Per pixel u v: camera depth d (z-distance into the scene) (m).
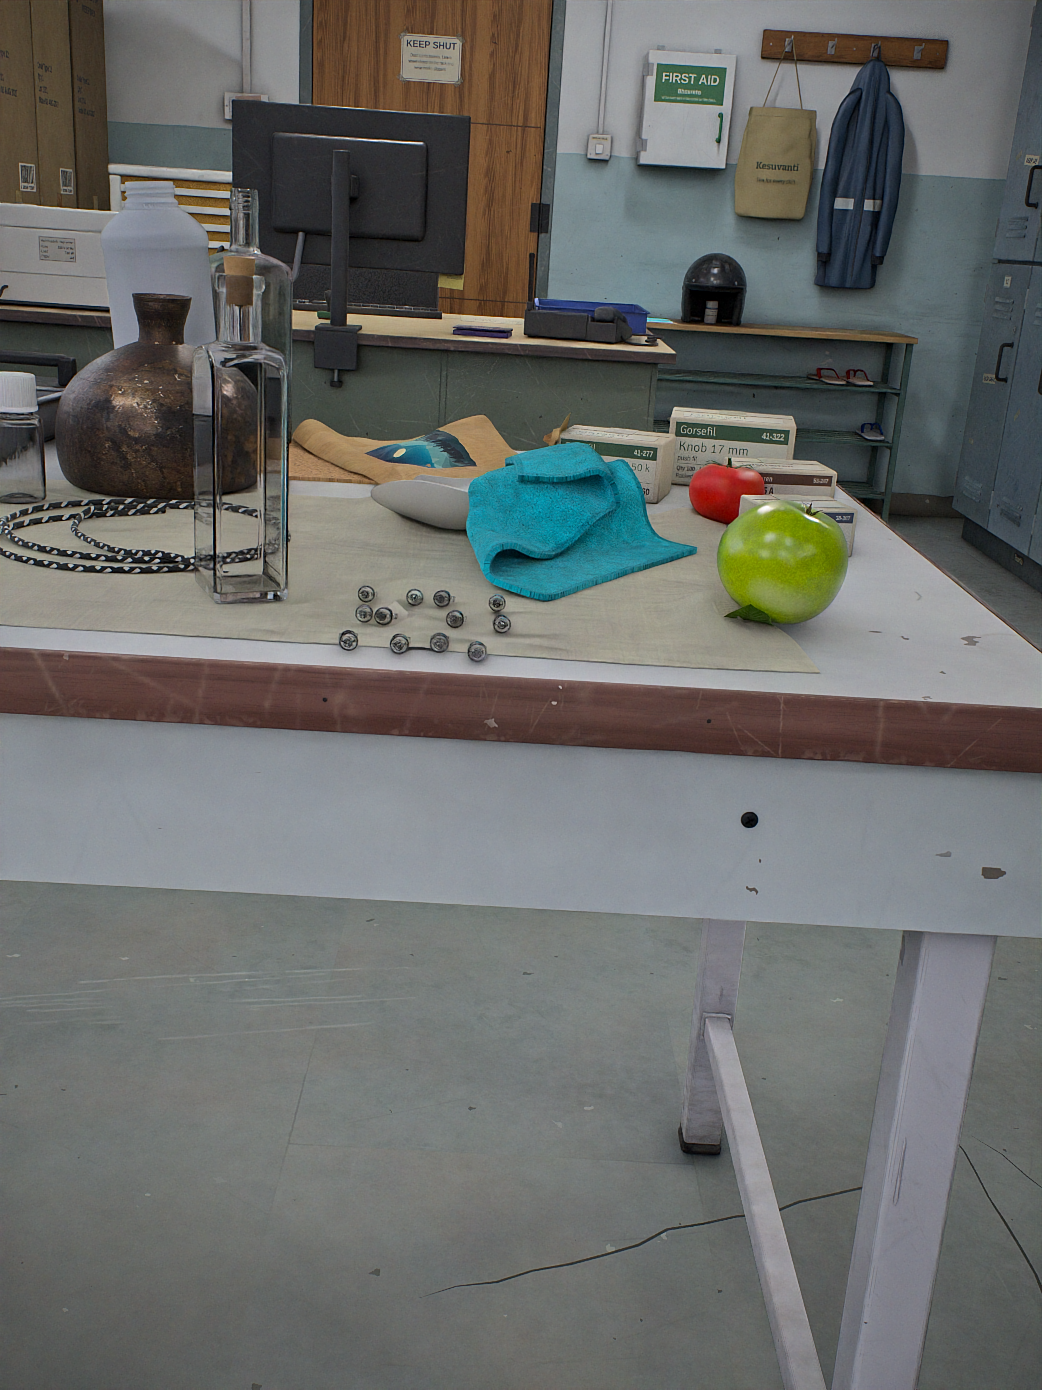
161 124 5.035
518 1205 1.476
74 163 4.546
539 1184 1.510
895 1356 0.854
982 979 0.775
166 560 0.864
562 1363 1.277
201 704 0.695
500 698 0.693
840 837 0.729
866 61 4.953
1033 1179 1.575
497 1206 1.473
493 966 1.945
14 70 3.972
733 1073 1.421
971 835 0.729
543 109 5.016
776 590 0.780
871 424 5.277
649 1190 1.512
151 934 1.973
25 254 2.719
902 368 5.011
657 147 4.932
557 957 1.980
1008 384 4.572
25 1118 1.566
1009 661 0.777
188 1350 1.266
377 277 3.707
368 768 0.718
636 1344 1.304
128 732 0.712
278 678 0.690
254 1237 1.407
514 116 5.024
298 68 4.978
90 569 0.832
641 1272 1.394
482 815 0.726
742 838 0.729
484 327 2.806
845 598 0.893
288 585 0.835
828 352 5.277
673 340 5.264
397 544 0.957
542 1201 1.484
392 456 1.262
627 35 4.944
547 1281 1.374
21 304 2.790
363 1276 1.365
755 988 1.933
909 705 0.695
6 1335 1.272
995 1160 1.603
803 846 0.731
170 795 0.722
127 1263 1.364
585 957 1.985
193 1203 1.450
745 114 5.022
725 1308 1.355
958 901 0.740
